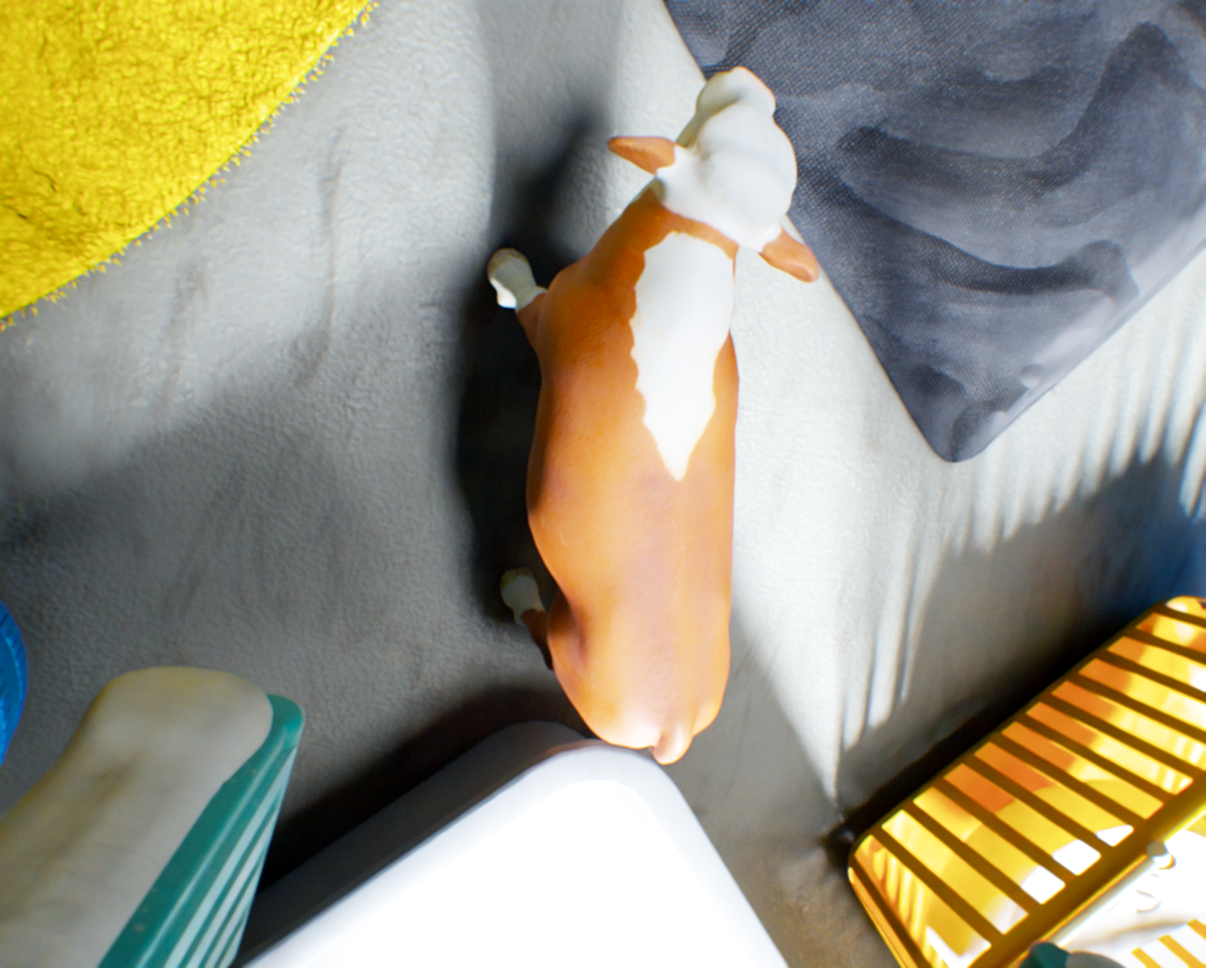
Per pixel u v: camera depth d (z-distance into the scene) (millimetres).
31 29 187
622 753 226
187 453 221
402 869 215
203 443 221
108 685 68
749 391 262
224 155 203
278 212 213
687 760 289
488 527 249
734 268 171
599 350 175
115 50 192
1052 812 272
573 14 222
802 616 288
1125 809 260
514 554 253
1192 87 277
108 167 197
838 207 252
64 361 208
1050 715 328
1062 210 274
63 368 208
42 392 208
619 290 171
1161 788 260
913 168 256
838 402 272
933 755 320
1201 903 305
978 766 302
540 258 235
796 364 265
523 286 220
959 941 289
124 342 210
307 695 245
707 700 200
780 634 287
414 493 240
